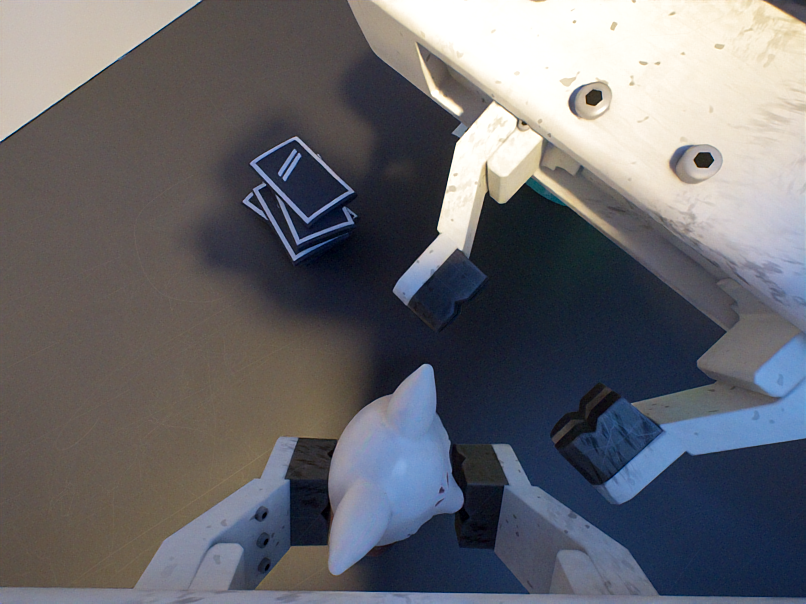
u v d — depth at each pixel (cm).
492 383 31.9
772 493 29.0
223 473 28.9
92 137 42.0
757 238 6.5
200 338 33.1
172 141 42.0
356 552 5.8
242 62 47.3
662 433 7.4
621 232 9.7
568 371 32.5
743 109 6.6
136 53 47.6
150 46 48.2
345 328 33.7
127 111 43.7
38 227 37.3
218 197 39.1
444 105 11.0
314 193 34.4
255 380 31.7
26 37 39.1
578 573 6.4
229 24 50.2
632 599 5.4
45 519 27.5
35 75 41.2
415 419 7.0
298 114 43.9
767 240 6.4
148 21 47.8
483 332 33.7
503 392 31.7
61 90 43.8
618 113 7.1
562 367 32.6
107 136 42.1
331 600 5.1
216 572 6.0
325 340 33.2
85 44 43.5
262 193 36.2
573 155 7.8
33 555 26.6
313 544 8.8
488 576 26.6
